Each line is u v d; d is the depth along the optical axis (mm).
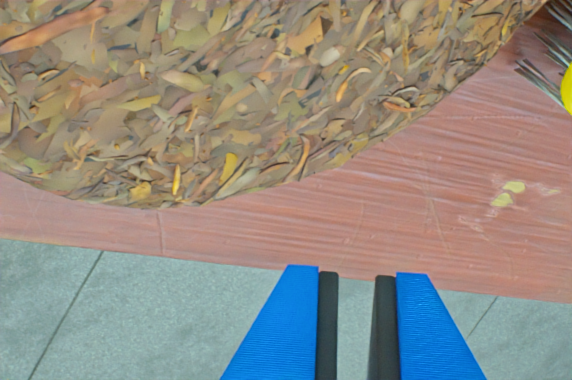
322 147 390
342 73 370
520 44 433
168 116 351
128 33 328
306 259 446
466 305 2035
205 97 352
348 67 369
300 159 389
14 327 1623
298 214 431
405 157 439
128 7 322
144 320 1723
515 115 453
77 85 333
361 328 1948
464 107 438
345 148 396
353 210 443
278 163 386
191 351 1801
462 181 460
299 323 138
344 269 459
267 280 1788
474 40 392
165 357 1784
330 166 399
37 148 342
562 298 532
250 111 363
